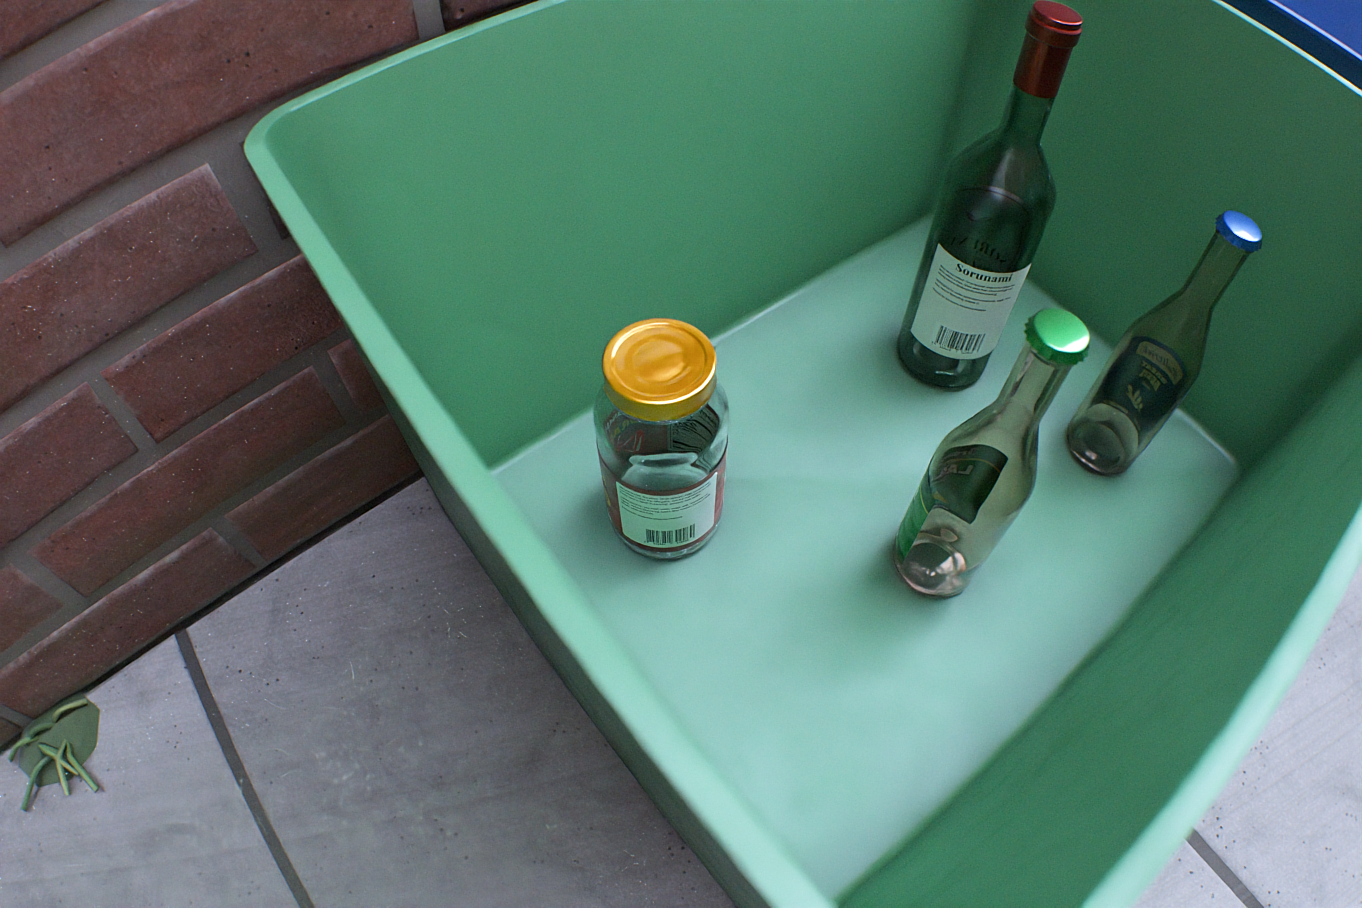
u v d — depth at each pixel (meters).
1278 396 0.507
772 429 0.580
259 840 0.422
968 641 0.492
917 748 0.456
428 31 0.335
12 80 0.220
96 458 0.365
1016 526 0.537
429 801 0.441
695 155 0.473
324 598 0.511
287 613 0.504
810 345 0.623
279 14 0.280
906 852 0.401
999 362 0.617
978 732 0.460
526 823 0.436
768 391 0.598
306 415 0.455
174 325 0.352
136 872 0.402
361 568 0.523
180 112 0.281
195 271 0.340
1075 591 0.510
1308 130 0.388
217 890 0.402
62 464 0.350
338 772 0.448
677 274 0.545
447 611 0.508
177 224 0.317
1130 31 0.457
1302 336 0.466
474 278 0.432
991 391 0.601
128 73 0.253
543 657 0.492
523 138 0.386
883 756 0.453
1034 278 0.661
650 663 0.486
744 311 0.630
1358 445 0.250
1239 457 0.562
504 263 0.438
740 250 0.571
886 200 0.648
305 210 0.256
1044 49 0.375
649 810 0.442
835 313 0.643
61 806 0.419
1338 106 0.362
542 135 0.392
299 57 0.301
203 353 0.374
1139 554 0.524
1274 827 0.418
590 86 0.388
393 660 0.489
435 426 0.205
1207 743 0.161
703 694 0.475
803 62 0.470
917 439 0.576
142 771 0.438
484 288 0.442
